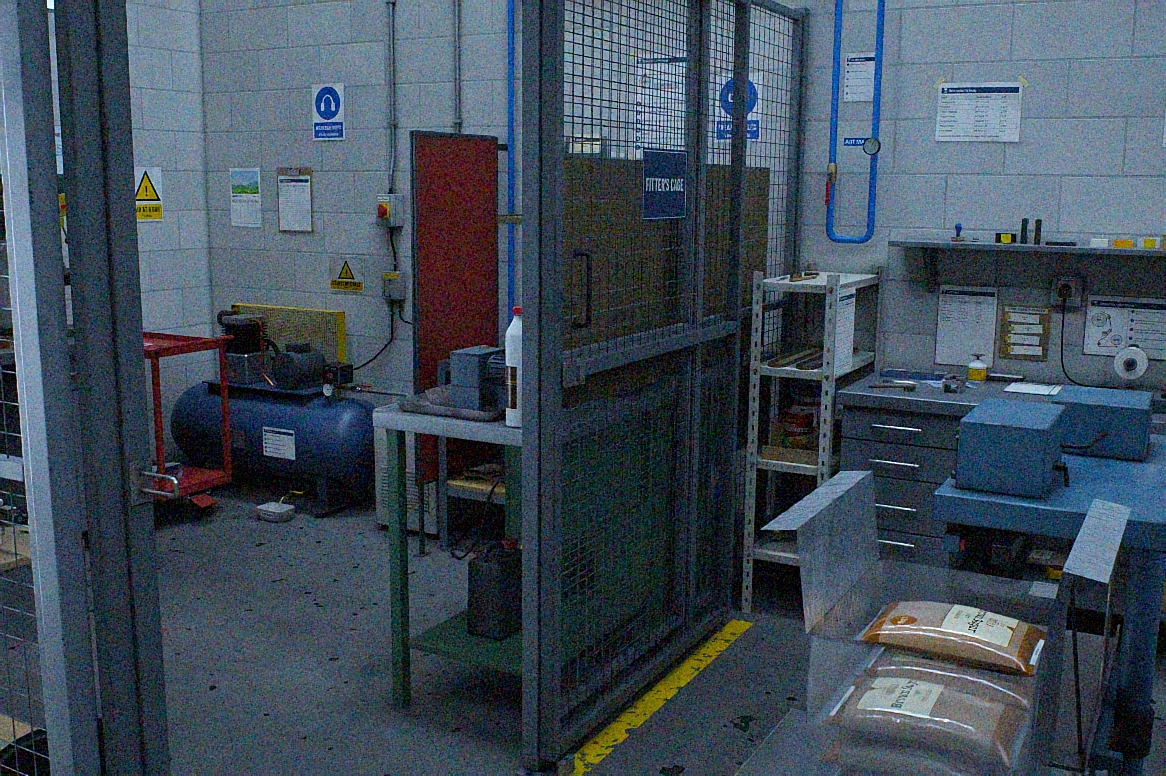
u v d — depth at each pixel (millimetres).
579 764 3141
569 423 3200
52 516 1760
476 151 4975
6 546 2521
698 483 3792
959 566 4077
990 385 4118
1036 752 1473
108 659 1827
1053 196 4097
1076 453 2033
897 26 4266
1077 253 4087
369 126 5504
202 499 5290
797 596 4449
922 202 4321
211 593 4414
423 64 5303
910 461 3917
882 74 4320
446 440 4984
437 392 3377
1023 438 1737
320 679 3662
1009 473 1754
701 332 3650
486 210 5085
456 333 4974
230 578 4584
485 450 5261
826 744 1643
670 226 3733
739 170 3823
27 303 1712
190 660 3792
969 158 4216
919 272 4366
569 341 3224
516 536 3956
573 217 3178
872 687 1566
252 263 6002
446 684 3638
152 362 5011
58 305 1731
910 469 3921
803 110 4455
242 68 5835
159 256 5852
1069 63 4004
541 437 2911
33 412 1744
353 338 5749
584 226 3237
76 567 1803
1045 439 1722
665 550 3867
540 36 2752
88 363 1742
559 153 2783
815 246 4546
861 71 4352
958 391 3936
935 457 3874
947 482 1836
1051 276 4141
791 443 4158
